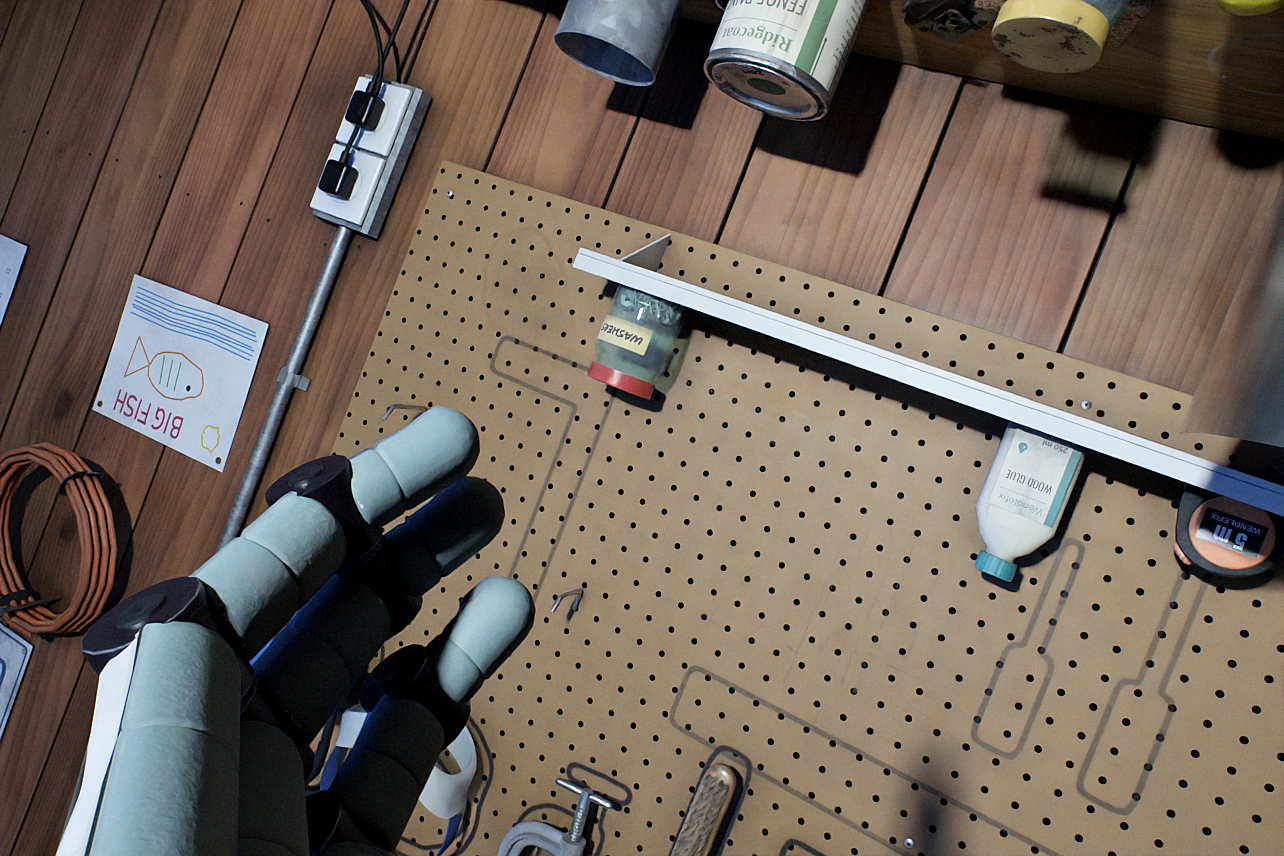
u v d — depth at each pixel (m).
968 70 0.825
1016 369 0.768
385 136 1.047
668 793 0.837
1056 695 0.726
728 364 0.867
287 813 0.108
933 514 0.779
